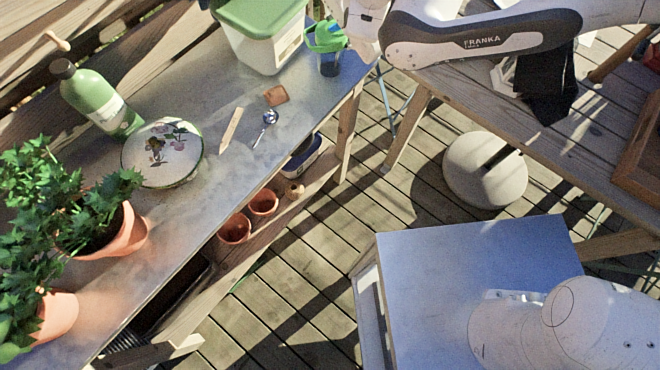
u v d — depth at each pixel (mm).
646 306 308
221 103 770
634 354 291
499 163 1520
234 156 721
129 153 617
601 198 852
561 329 329
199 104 767
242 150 727
